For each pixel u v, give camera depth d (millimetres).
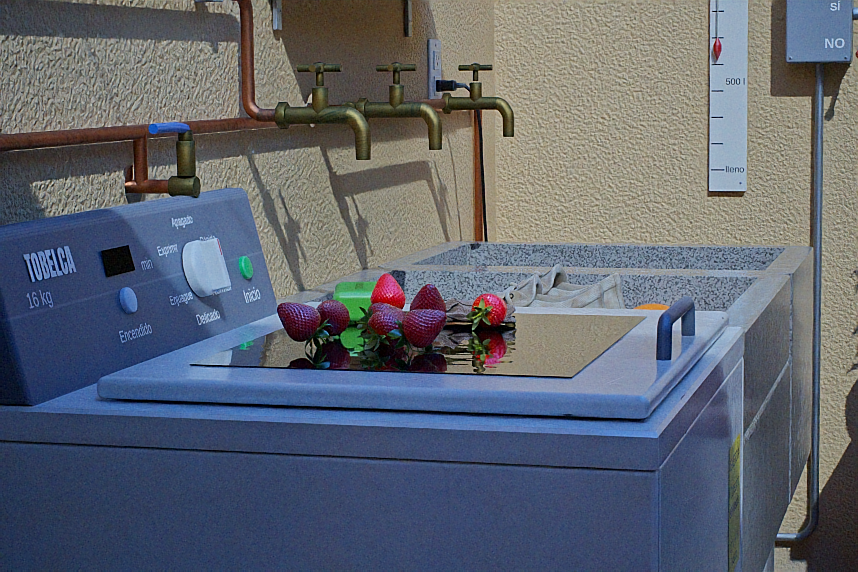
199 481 1568
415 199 3158
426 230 3227
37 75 1854
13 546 1623
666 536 1517
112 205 2025
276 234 2515
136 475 1583
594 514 1480
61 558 1611
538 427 1487
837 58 3437
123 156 2049
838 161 3521
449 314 1910
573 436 1477
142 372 1644
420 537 1521
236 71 2364
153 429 1574
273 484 1550
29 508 1614
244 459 1555
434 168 3269
